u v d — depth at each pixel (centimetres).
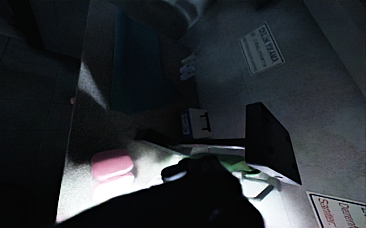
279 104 47.9
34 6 74.1
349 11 23.5
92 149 37.3
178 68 77.6
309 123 41.1
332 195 36.0
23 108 89.2
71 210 30.8
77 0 72.6
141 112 51.6
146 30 68.2
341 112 36.3
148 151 48.3
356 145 33.8
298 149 42.5
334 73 38.1
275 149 18.5
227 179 5.1
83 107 39.2
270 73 51.3
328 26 34.3
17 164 80.0
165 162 51.5
